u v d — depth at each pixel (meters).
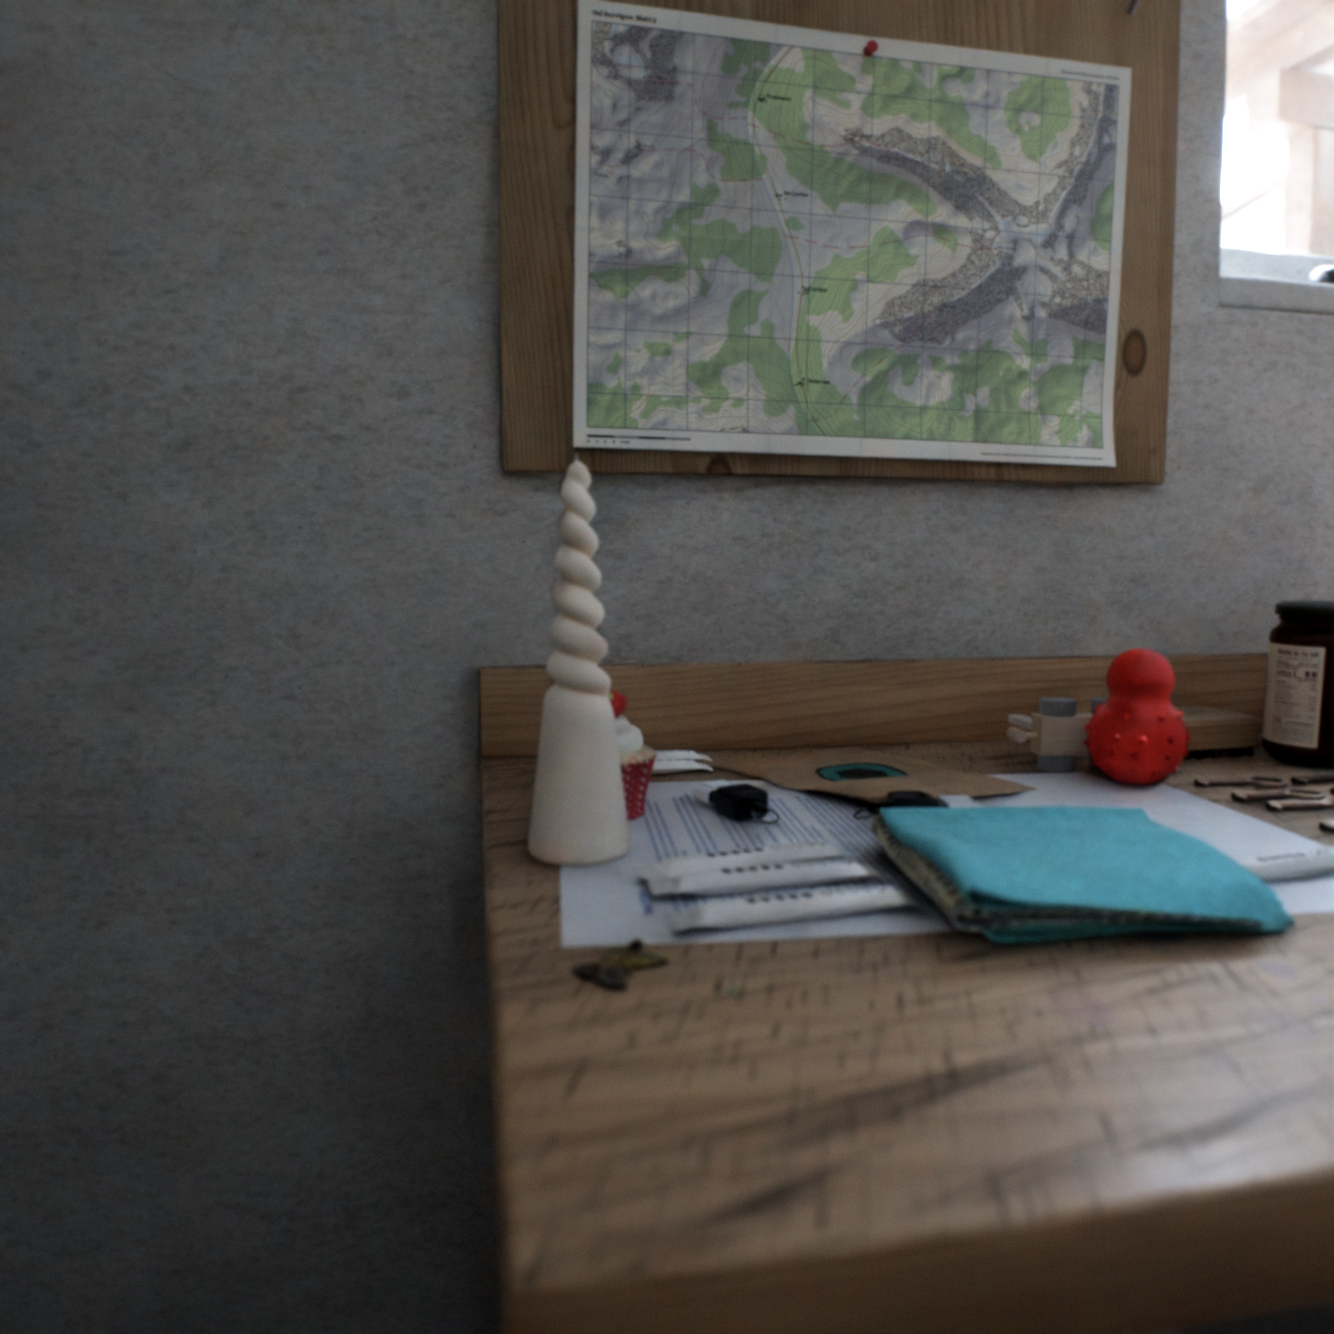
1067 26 0.823
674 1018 0.354
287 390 0.766
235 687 0.784
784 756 0.805
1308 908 0.458
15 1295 0.808
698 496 0.832
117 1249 0.819
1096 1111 0.292
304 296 0.760
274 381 0.763
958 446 0.843
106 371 0.741
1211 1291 0.255
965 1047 0.332
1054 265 0.844
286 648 0.788
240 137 0.738
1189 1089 0.303
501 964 0.400
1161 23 0.838
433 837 0.826
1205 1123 0.285
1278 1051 0.326
